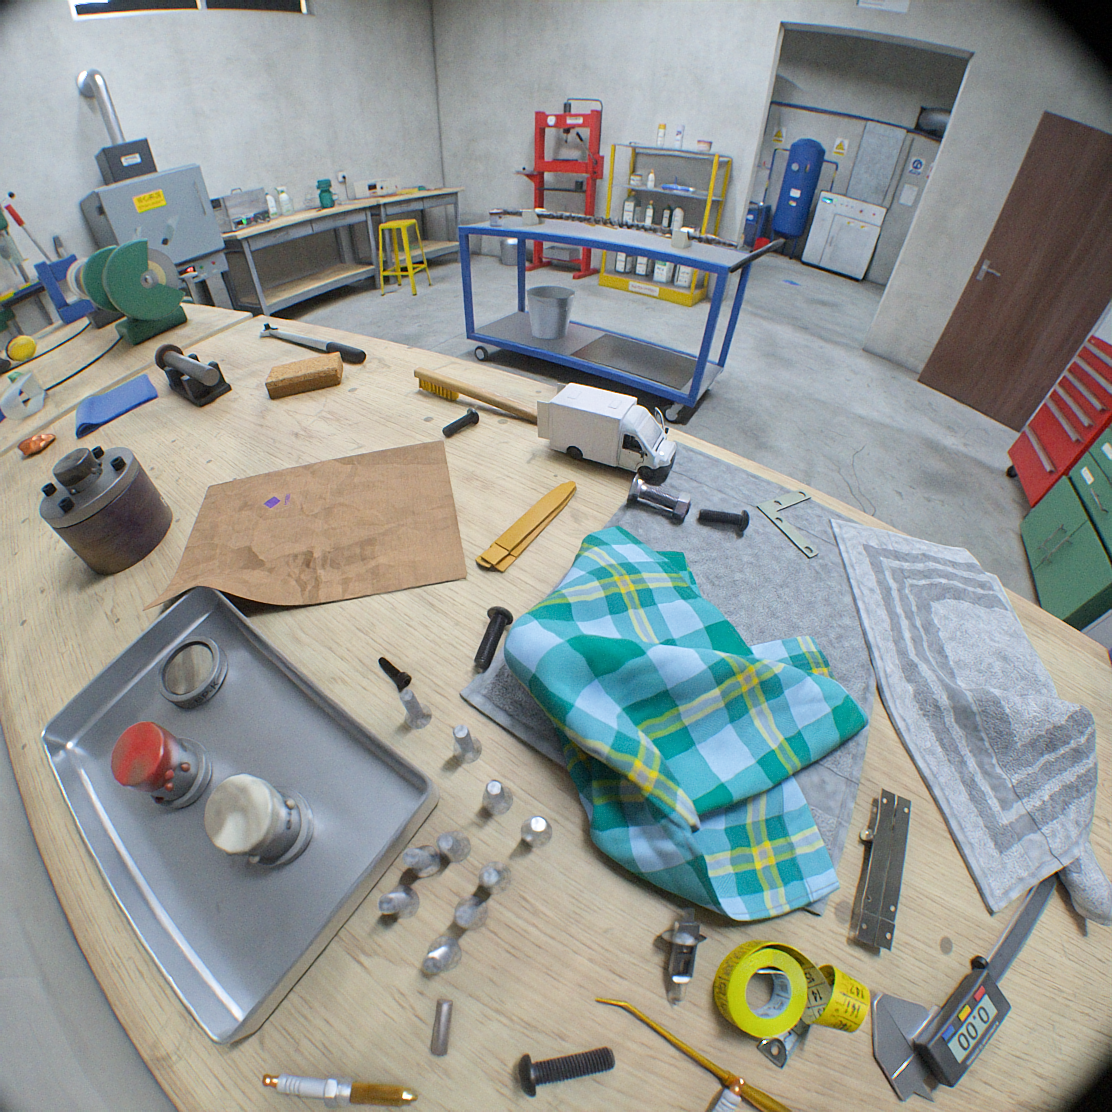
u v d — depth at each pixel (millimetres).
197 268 2408
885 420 2273
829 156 4821
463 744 238
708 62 2266
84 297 1076
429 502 405
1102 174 1153
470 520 391
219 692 274
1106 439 1088
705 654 240
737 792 211
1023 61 1146
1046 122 1208
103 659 288
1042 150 1318
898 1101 113
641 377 2067
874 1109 113
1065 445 1395
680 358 2247
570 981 175
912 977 153
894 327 2832
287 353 679
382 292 3641
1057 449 1453
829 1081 127
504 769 251
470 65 3130
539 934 191
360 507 402
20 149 1394
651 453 398
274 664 291
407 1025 159
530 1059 141
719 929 187
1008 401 2342
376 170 3586
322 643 307
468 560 360
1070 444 1358
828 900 189
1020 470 1749
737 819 220
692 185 3056
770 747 228
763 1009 155
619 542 354
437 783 245
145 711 260
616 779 224
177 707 264
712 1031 153
